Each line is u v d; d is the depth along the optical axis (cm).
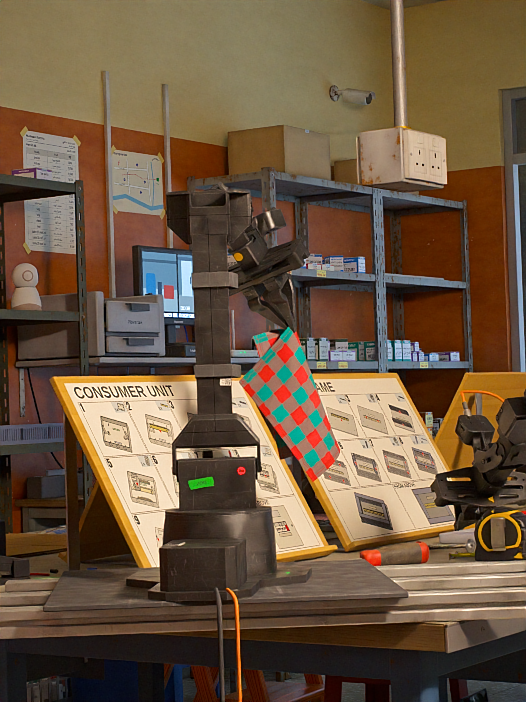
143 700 352.9
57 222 615.0
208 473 196.9
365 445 289.4
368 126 801.7
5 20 597.1
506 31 789.6
